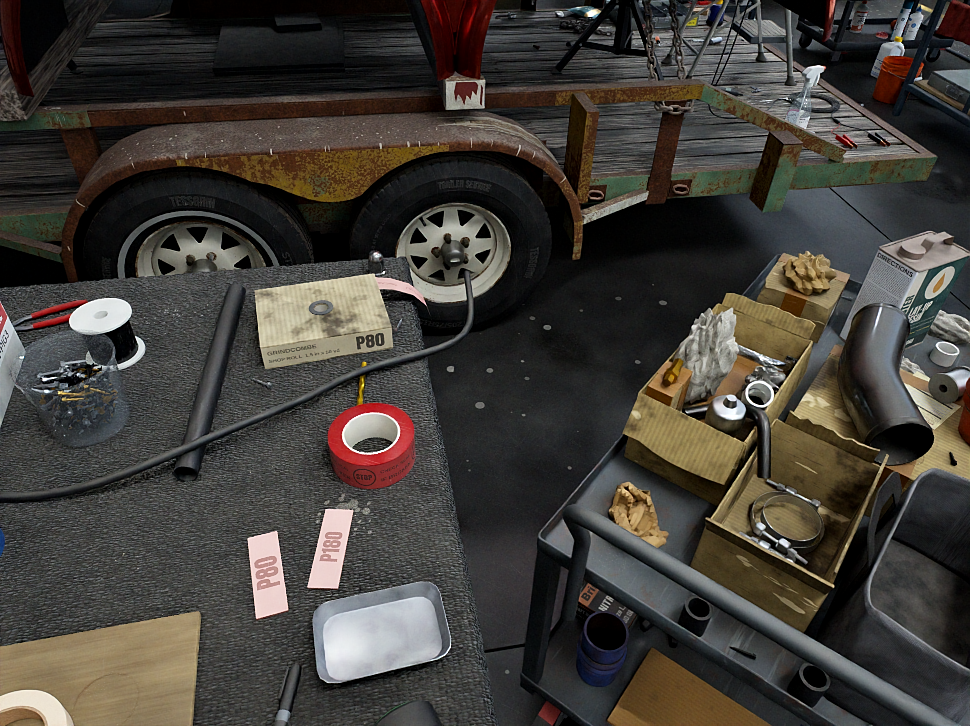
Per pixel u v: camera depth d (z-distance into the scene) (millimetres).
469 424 2382
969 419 1242
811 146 2728
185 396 1136
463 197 2351
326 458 1048
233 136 2182
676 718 1476
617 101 2462
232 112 2247
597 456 2291
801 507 1272
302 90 3241
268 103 2249
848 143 2930
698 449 1225
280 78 3341
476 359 2633
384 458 984
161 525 952
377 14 4133
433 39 2103
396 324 1290
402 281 1393
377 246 2404
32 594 870
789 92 3391
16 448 1045
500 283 2619
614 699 1511
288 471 1027
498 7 6105
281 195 2359
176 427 1087
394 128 2260
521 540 2042
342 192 2243
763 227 3419
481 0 2079
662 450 1257
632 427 1282
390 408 1057
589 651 1460
